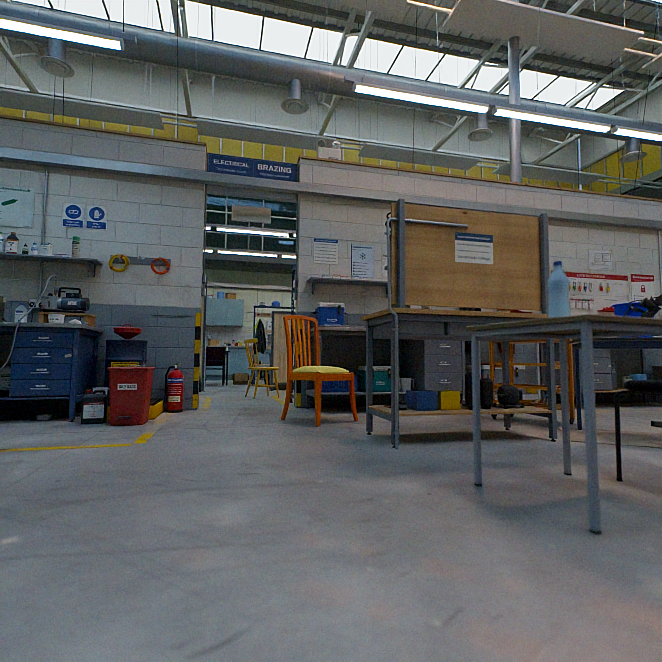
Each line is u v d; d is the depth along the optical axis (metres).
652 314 2.990
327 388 4.526
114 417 3.531
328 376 3.700
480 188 5.742
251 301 11.923
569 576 1.121
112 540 1.313
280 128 12.471
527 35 6.517
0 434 3.122
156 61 7.180
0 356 4.240
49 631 0.882
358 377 4.865
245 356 11.202
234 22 10.174
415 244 2.878
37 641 0.852
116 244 4.573
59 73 6.871
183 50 7.094
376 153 10.172
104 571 1.124
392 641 0.853
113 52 6.995
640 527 1.464
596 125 4.873
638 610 0.977
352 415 4.297
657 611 0.975
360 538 1.336
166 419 3.910
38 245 4.392
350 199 5.271
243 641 0.849
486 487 1.891
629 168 13.280
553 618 0.938
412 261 2.863
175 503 1.646
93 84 11.362
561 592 1.043
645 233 6.379
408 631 0.885
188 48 7.101
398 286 2.804
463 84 11.912
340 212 5.226
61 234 4.452
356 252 5.237
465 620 0.925
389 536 1.353
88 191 4.546
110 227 4.571
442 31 10.473
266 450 2.609
